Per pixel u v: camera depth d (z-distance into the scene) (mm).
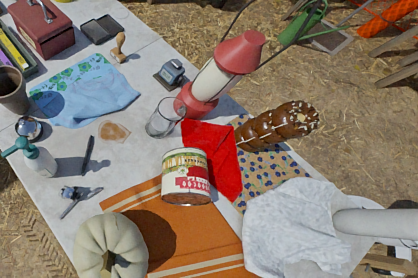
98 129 459
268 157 436
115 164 430
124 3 1727
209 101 416
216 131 430
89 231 273
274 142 369
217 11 1702
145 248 270
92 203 401
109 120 469
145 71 521
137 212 391
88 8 605
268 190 391
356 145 1270
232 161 415
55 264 1018
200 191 294
